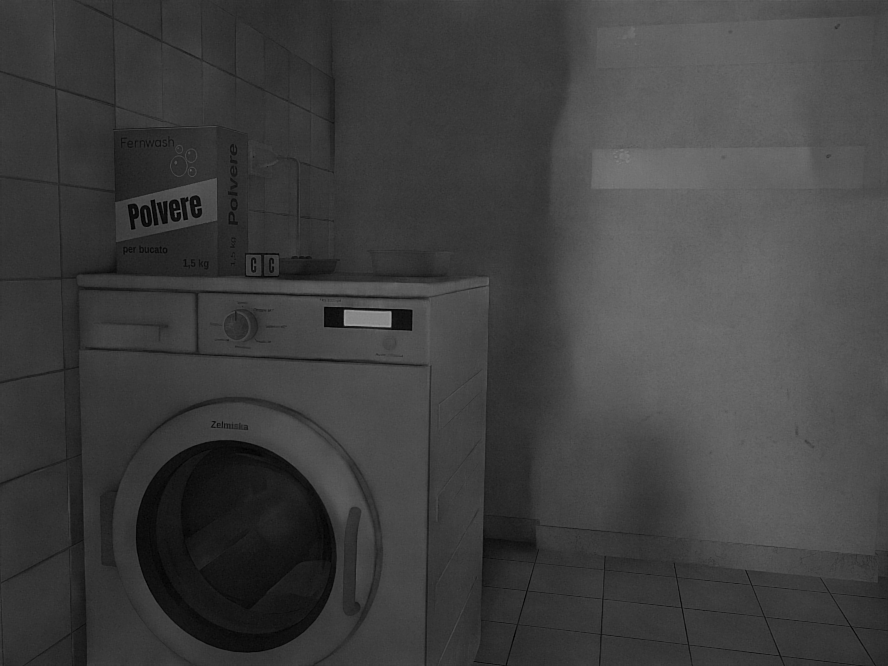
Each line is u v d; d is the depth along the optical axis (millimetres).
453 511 1413
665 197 2249
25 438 1235
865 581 2220
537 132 2358
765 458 2257
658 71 2222
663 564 2315
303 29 2248
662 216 2256
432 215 2451
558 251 2328
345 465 1203
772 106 2167
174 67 1599
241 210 1355
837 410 2204
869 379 2178
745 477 2274
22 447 1230
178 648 1265
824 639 1875
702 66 2196
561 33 2269
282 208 2133
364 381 1205
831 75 2128
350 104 2474
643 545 2344
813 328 2197
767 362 2232
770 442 2250
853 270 2161
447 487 1342
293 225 2209
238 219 1347
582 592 2111
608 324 2317
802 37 2135
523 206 2388
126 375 1293
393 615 1231
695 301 2258
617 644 1830
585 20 2251
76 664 1377
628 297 2297
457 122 2407
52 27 1258
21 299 1216
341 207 2512
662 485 2327
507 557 2346
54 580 1313
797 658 1782
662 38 2212
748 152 2191
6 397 1193
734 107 2188
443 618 1364
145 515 1274
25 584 1248
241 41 1871
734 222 2216
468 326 1484
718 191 2217
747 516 2283
